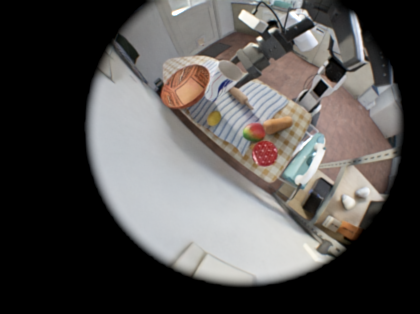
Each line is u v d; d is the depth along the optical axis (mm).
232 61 342
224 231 130
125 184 66
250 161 459
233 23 2028
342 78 498
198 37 1709
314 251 129
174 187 156
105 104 104
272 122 450
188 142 656
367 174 1088
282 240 178
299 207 680
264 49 262
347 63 52
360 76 1145
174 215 95
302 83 1657
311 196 659
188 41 1606
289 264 83
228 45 2031
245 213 262
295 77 1698
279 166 449
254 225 211
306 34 206
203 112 533
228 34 2219
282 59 1851
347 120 1435
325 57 1474
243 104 530
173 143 381
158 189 115
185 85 564
